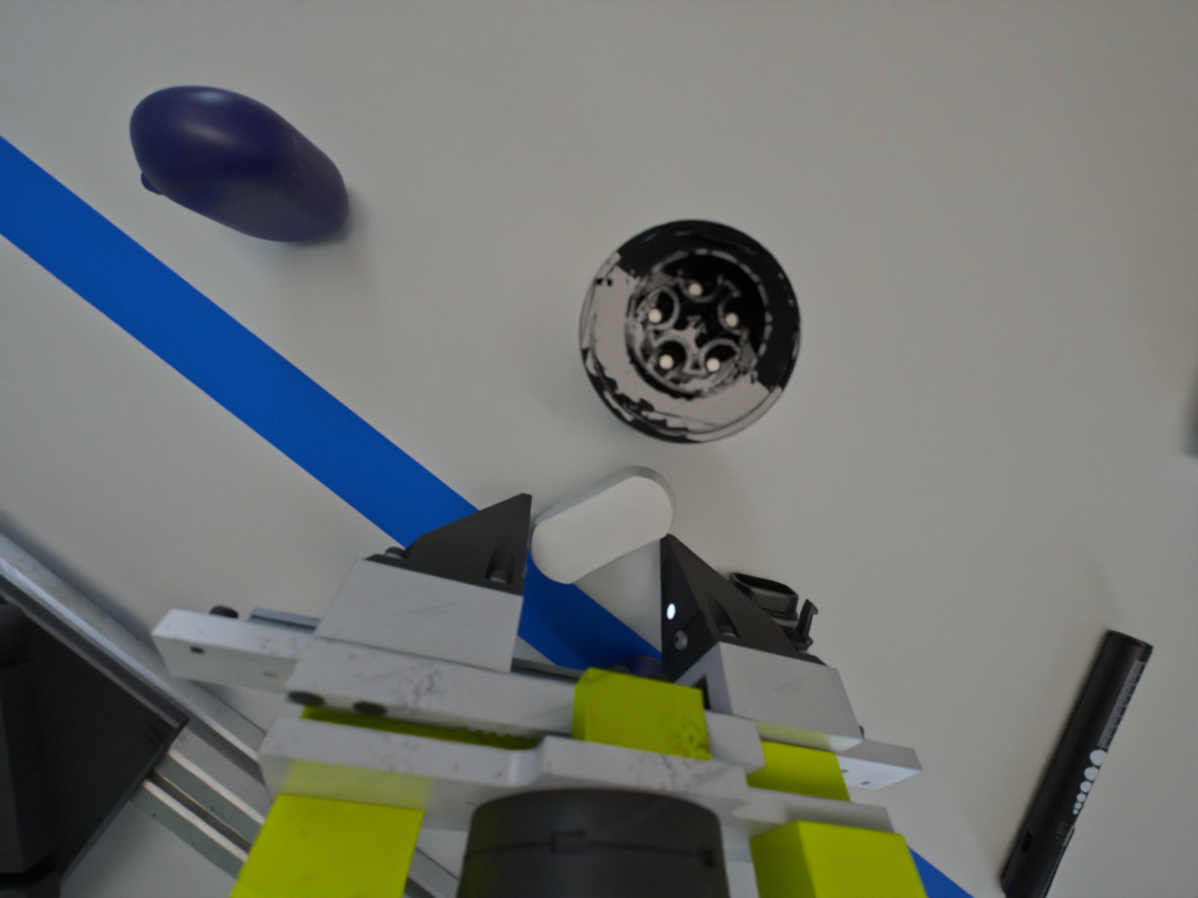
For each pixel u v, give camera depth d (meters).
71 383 0.206
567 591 0.208
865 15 0.190
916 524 0.204
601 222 0.197
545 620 0.210
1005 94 0.191
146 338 0.204
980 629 0.206
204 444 0.207
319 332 0.203
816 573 0.206
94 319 0.204
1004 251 0.195
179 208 0.200
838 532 0.205
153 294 0.203
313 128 0.197
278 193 0.155
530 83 0.194
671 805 0.089
